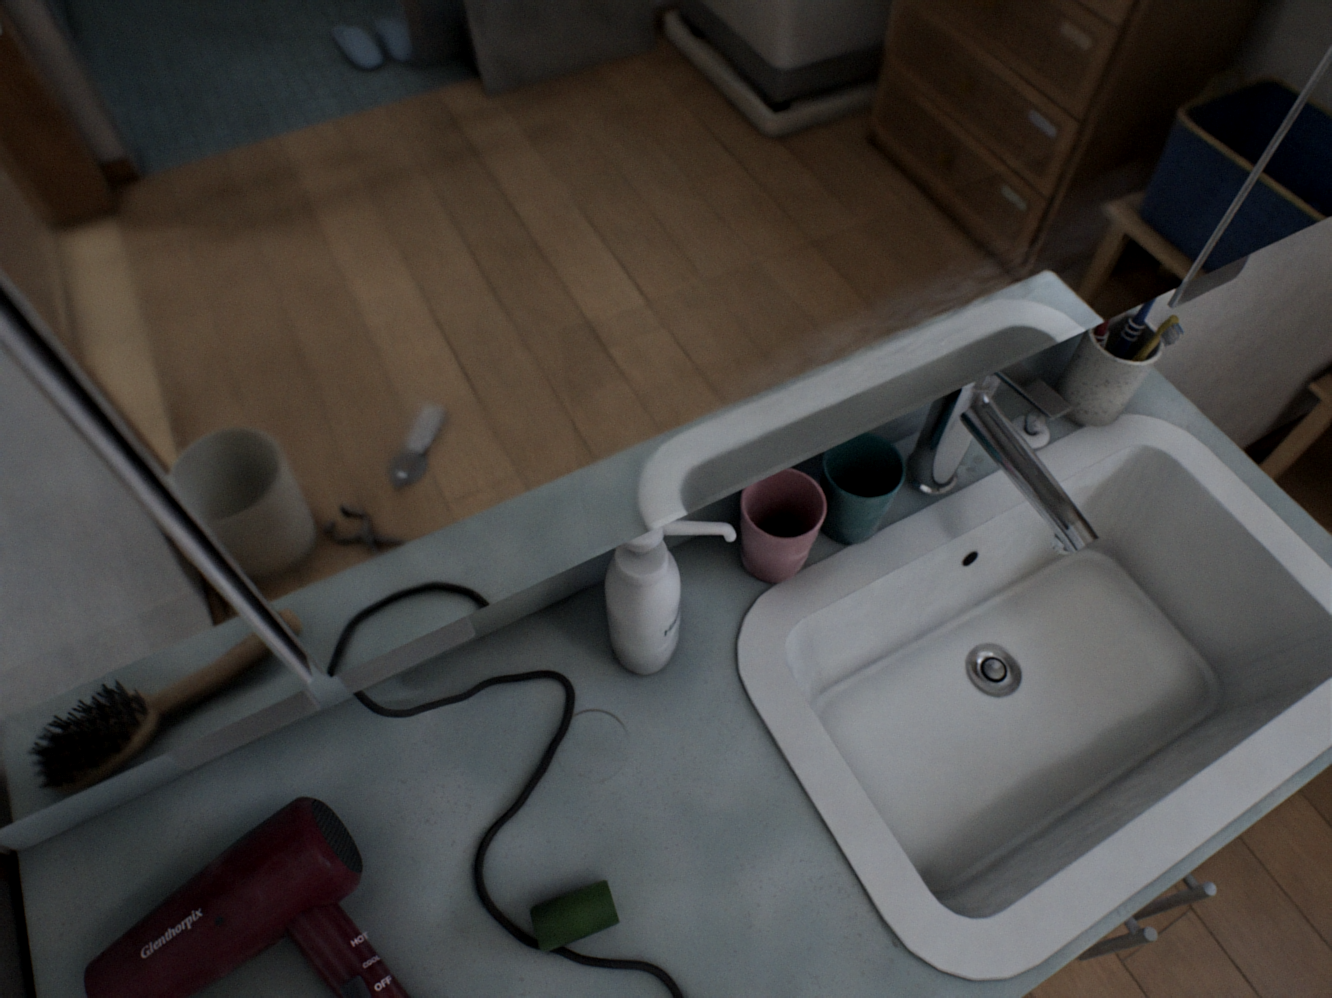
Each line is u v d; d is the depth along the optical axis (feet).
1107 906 2.136
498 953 2.071
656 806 2.270
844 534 2.648
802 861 2.200
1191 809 2.269
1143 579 3.145
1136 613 3.115
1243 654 2.878
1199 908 4.655
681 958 2.073
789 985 2.045
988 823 2.706
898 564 2.662
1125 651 3.033
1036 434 2.925
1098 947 2.769
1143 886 2.164
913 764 2.806
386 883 2.151
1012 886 2.293
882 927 2.118
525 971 2.051
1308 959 4.518
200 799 2.250
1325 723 2.402
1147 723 2.890
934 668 2.988
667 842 2.221
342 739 2.348
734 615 2.574
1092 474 2.924
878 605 2.743
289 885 1.913
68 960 2.034
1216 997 4.417
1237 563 2.813
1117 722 2.891
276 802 2.252
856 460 2.678
